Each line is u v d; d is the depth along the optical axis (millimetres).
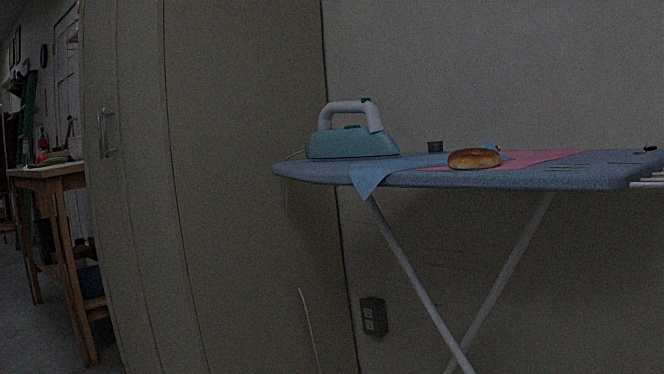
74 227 3859
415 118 1558
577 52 1263
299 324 1647
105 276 1794
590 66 1251
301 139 1658
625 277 1273
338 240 1780
